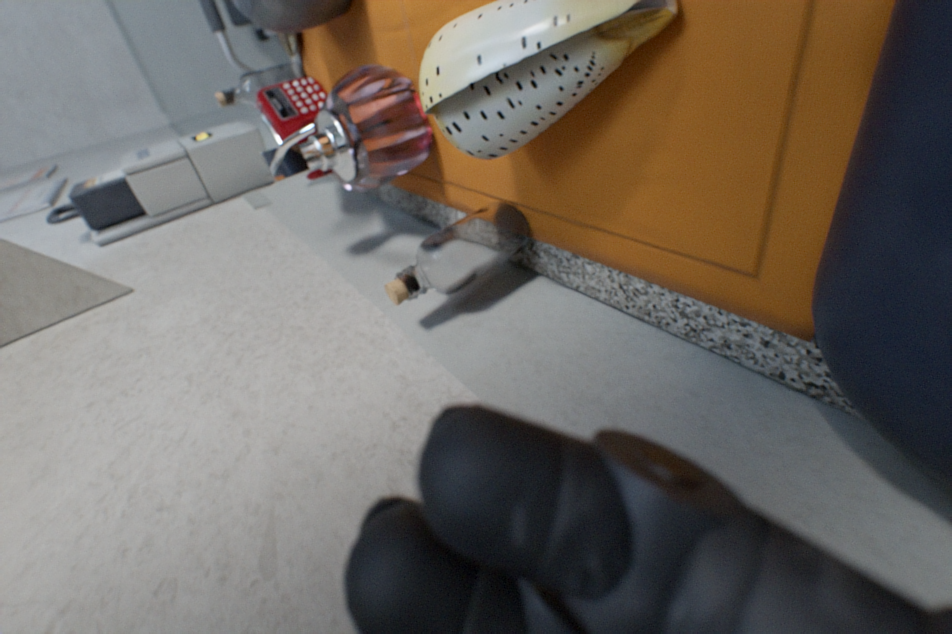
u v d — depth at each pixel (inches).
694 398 7.71
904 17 3.63
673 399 7.78
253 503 7.68
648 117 7.14
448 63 6.85
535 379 8.82
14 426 10.91
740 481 6.37
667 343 8.94
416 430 8.33
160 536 7.49
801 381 7.13
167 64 67.63
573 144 8.68
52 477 9.17
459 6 9.60
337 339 11.33
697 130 6.59
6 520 8.45
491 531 2.00
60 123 62.69
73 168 48.37
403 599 2.34
